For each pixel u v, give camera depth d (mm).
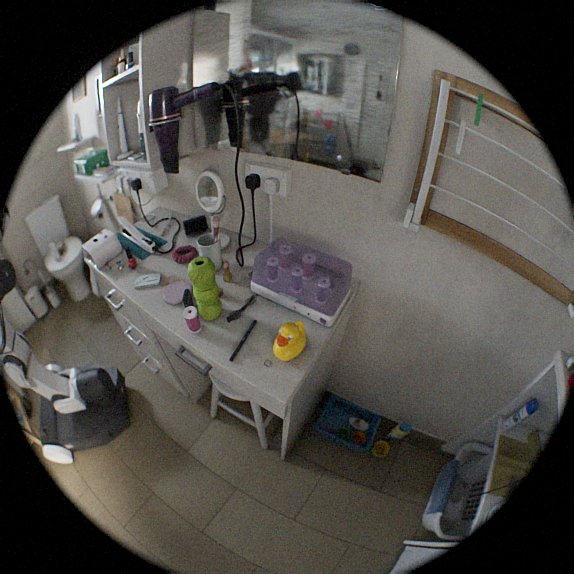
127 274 769
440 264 615
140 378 1340
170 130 567
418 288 696
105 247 783
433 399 925
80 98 889
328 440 1176
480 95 279
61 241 1489
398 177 547
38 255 1556
